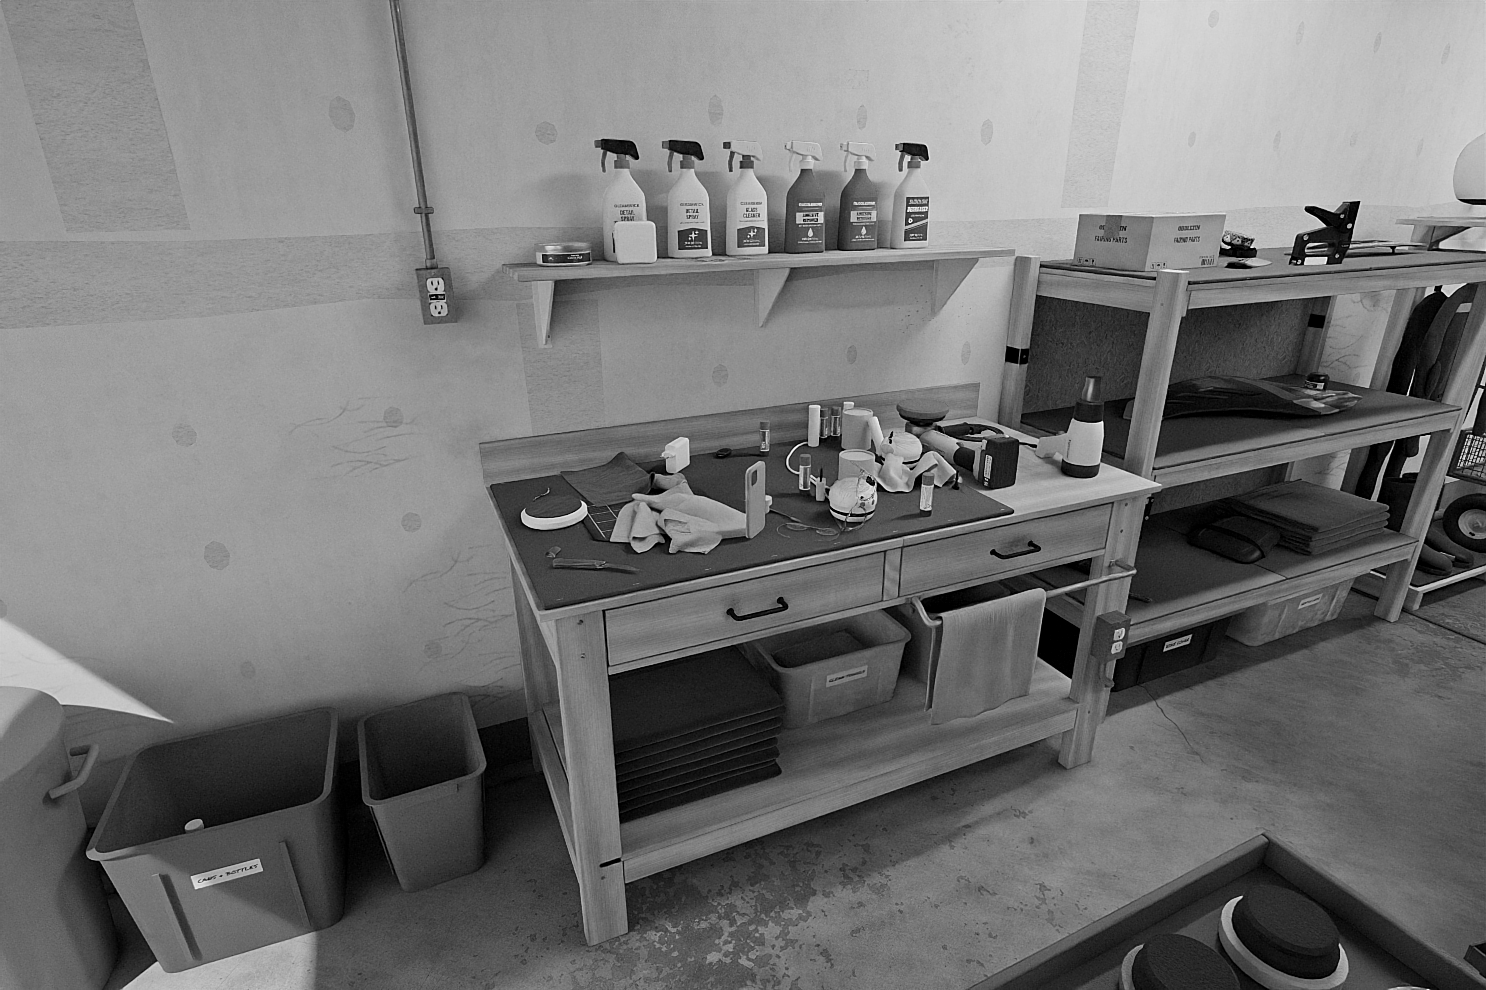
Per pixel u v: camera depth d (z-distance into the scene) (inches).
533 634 82.24
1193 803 82.85
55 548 65.21
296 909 67.61
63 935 60.04
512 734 88.28
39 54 55.30
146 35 57.23
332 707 75.85
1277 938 28.17
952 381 96.99
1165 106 96.39
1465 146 112.30
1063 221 95.82
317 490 71.86
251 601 72.68
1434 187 122.43
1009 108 87.78
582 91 69.93
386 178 66.10
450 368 73.04
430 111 65.81
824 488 71.57
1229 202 105.93
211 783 73.46
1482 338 101.56
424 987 64.48
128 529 66.87
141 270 61.51
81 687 69.34
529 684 83.96
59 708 61.26
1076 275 88.81
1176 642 101.67
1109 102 92.86
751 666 76.33
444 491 76.49
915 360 93.75
